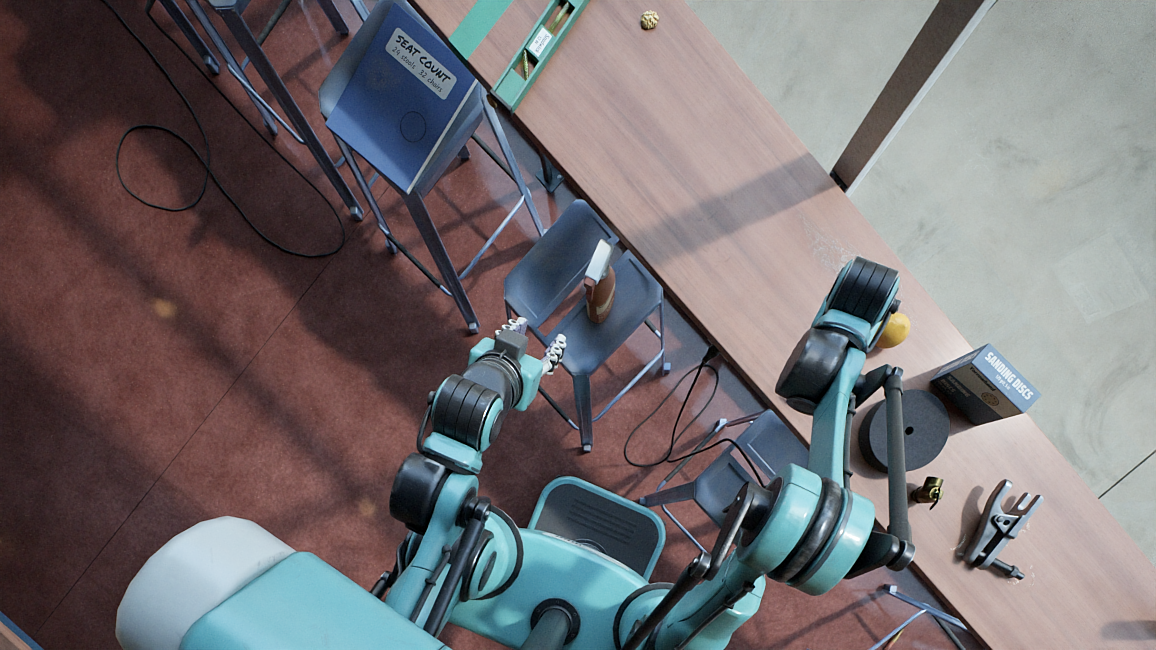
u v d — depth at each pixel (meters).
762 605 2.335
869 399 1.182
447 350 2.214
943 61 0.847
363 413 2.280
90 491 2.410
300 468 2.338
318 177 2.122
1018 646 1.263
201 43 1.976
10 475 2.417
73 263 2.234
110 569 2.473
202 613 0.250
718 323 1.171
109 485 2.400
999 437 1.181
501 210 2.106
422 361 2.227
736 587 0.610
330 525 2.377
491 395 0.634
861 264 0.694
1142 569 1.216
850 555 0.503
